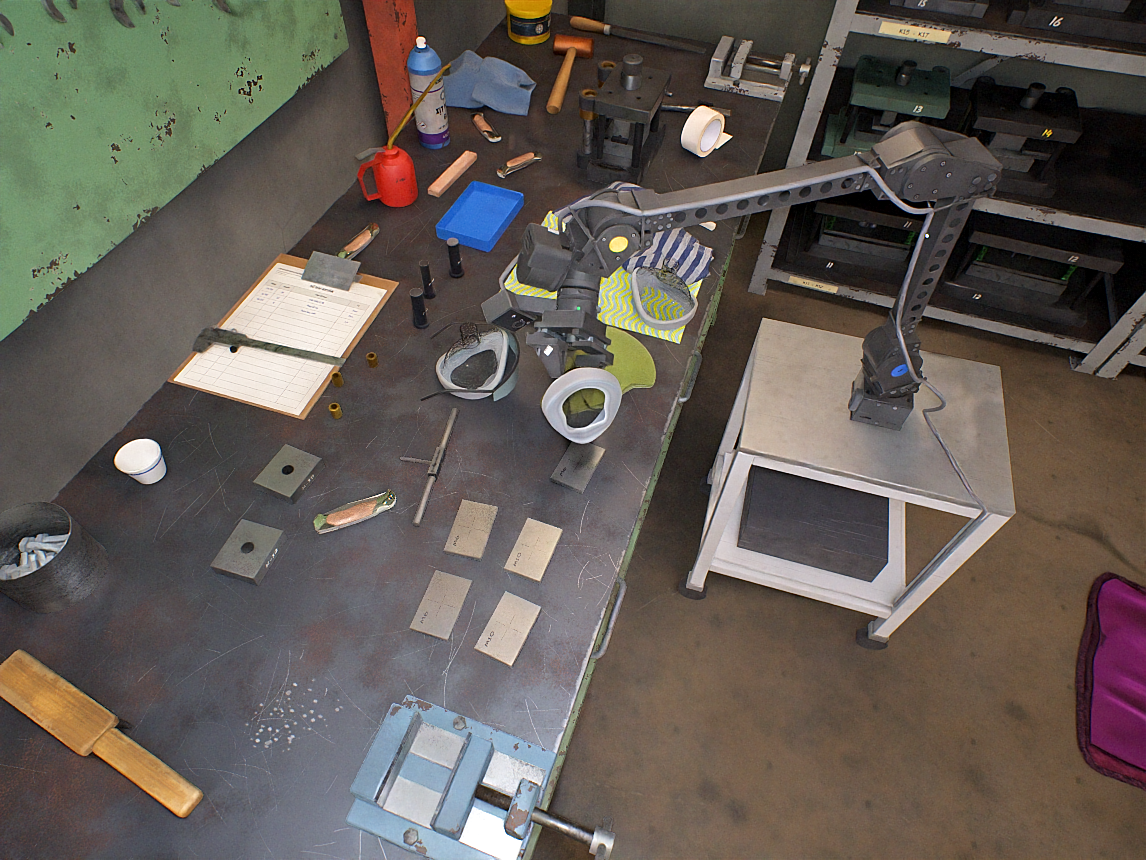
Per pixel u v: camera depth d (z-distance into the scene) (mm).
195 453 1028
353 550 942
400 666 852
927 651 1759
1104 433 2185
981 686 1713
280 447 1038
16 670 786
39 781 773
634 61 1347
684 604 1812
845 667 1728
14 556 897
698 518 1965
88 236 989
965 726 1657
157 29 1003
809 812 1539
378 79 1545
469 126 1565
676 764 1587
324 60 1347
